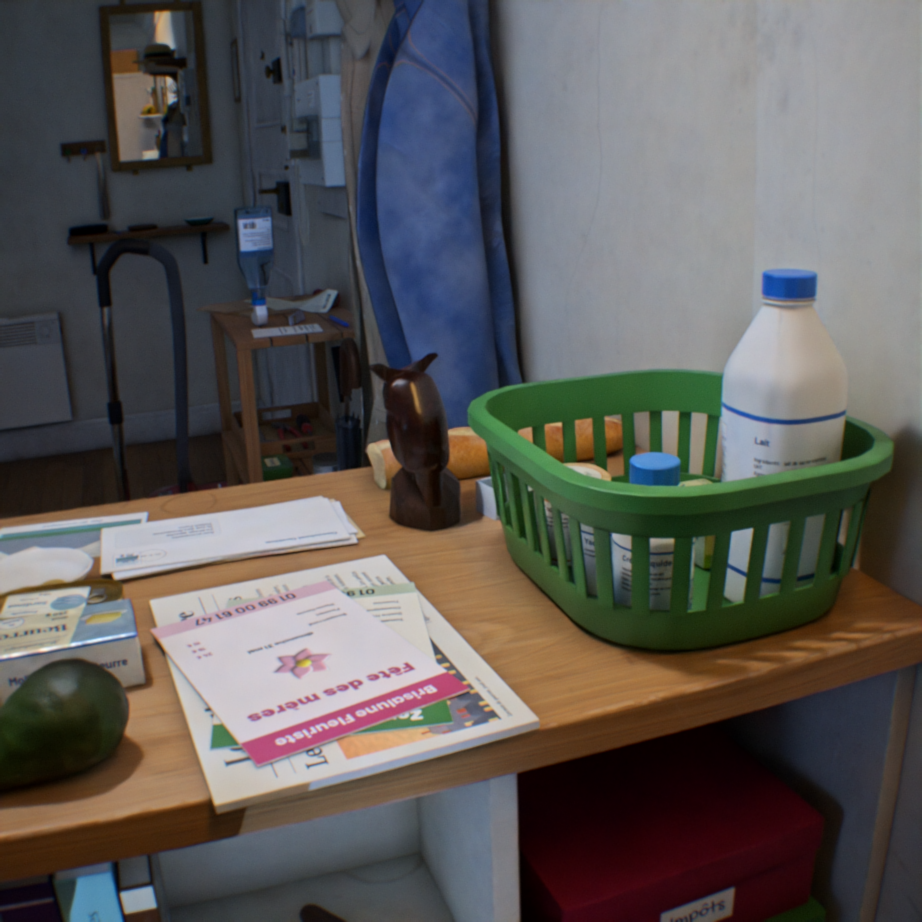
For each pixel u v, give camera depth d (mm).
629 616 694
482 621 761
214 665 690
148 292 4160
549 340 1371
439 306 1367
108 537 926
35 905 581
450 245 1344
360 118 1718
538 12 1255
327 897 828
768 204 872
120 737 584
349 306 2510
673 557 662
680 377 943
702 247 983
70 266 4022
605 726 641
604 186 1159
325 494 1044
